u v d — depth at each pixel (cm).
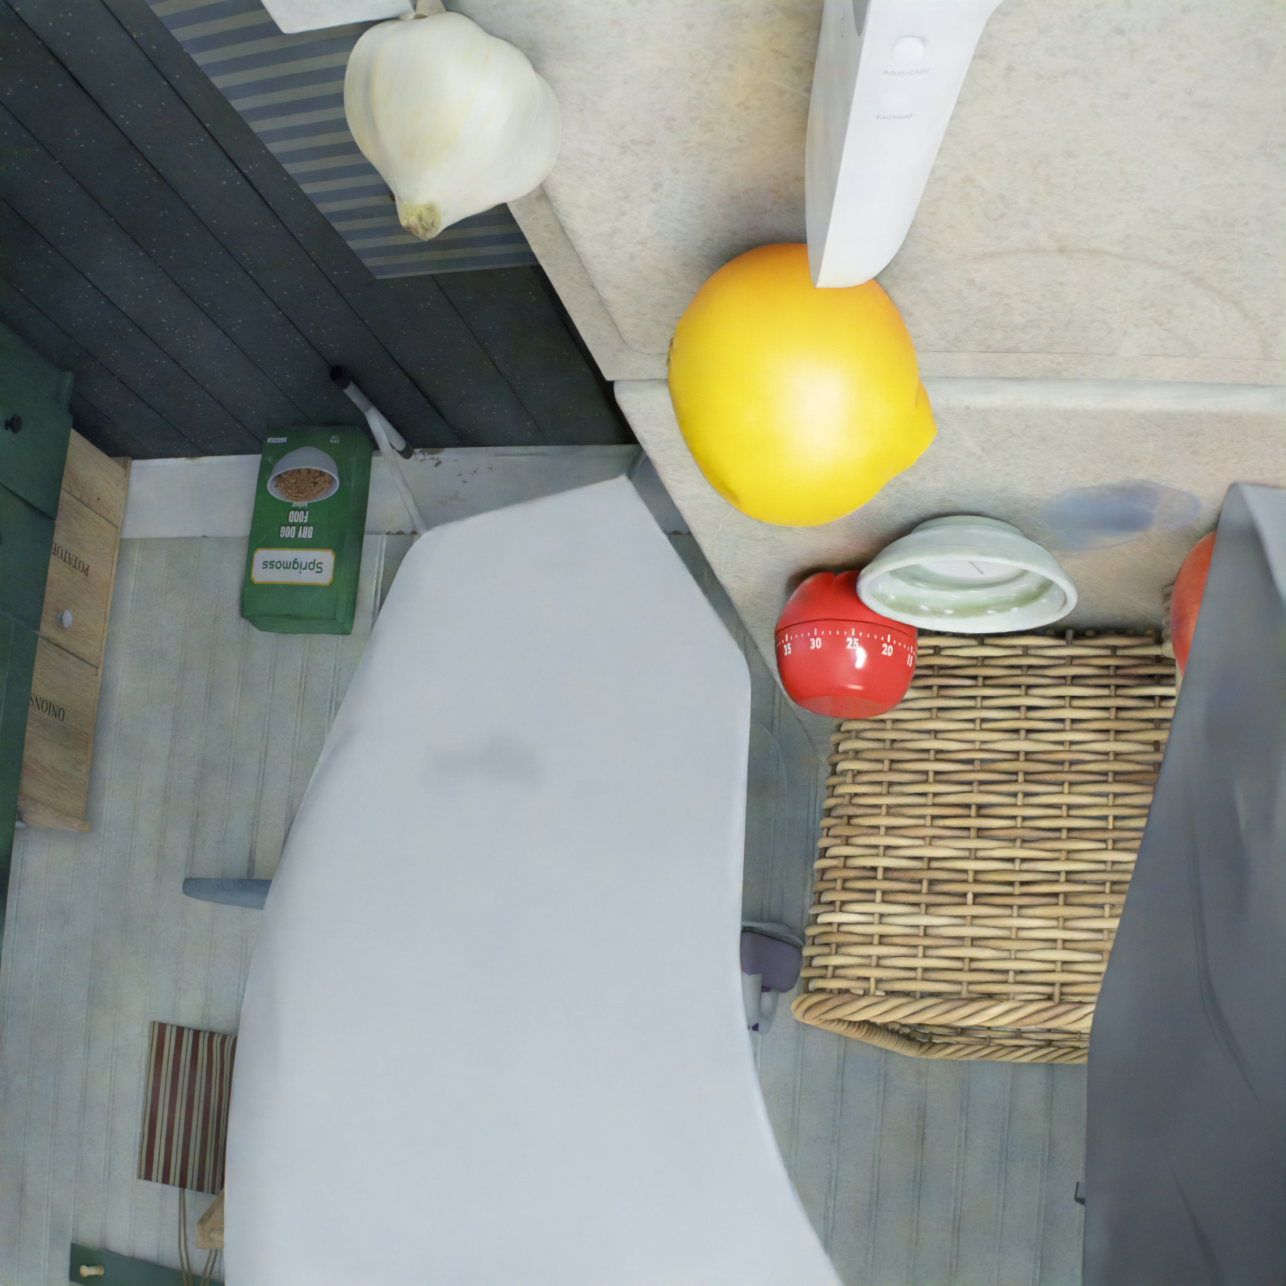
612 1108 6.5
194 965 324.7
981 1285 272.8
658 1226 6.0
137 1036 324.5
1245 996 10.1
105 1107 322.9
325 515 321.4
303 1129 6.4
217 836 329.7
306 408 319.0
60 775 326.3
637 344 46.3
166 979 325.6
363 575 334.3
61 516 324.9
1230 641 10.9
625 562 9.9
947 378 53.8
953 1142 280.0
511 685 8.9
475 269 256.6
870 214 30.4
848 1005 73.2
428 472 334.3
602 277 42.6
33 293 274.1
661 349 46.4
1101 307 40.9
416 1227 6.0
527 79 31.0
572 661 9.0
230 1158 6.5
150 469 353.1
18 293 274.2
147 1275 310.0
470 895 7.5
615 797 8.0
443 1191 6.2
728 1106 6.4
